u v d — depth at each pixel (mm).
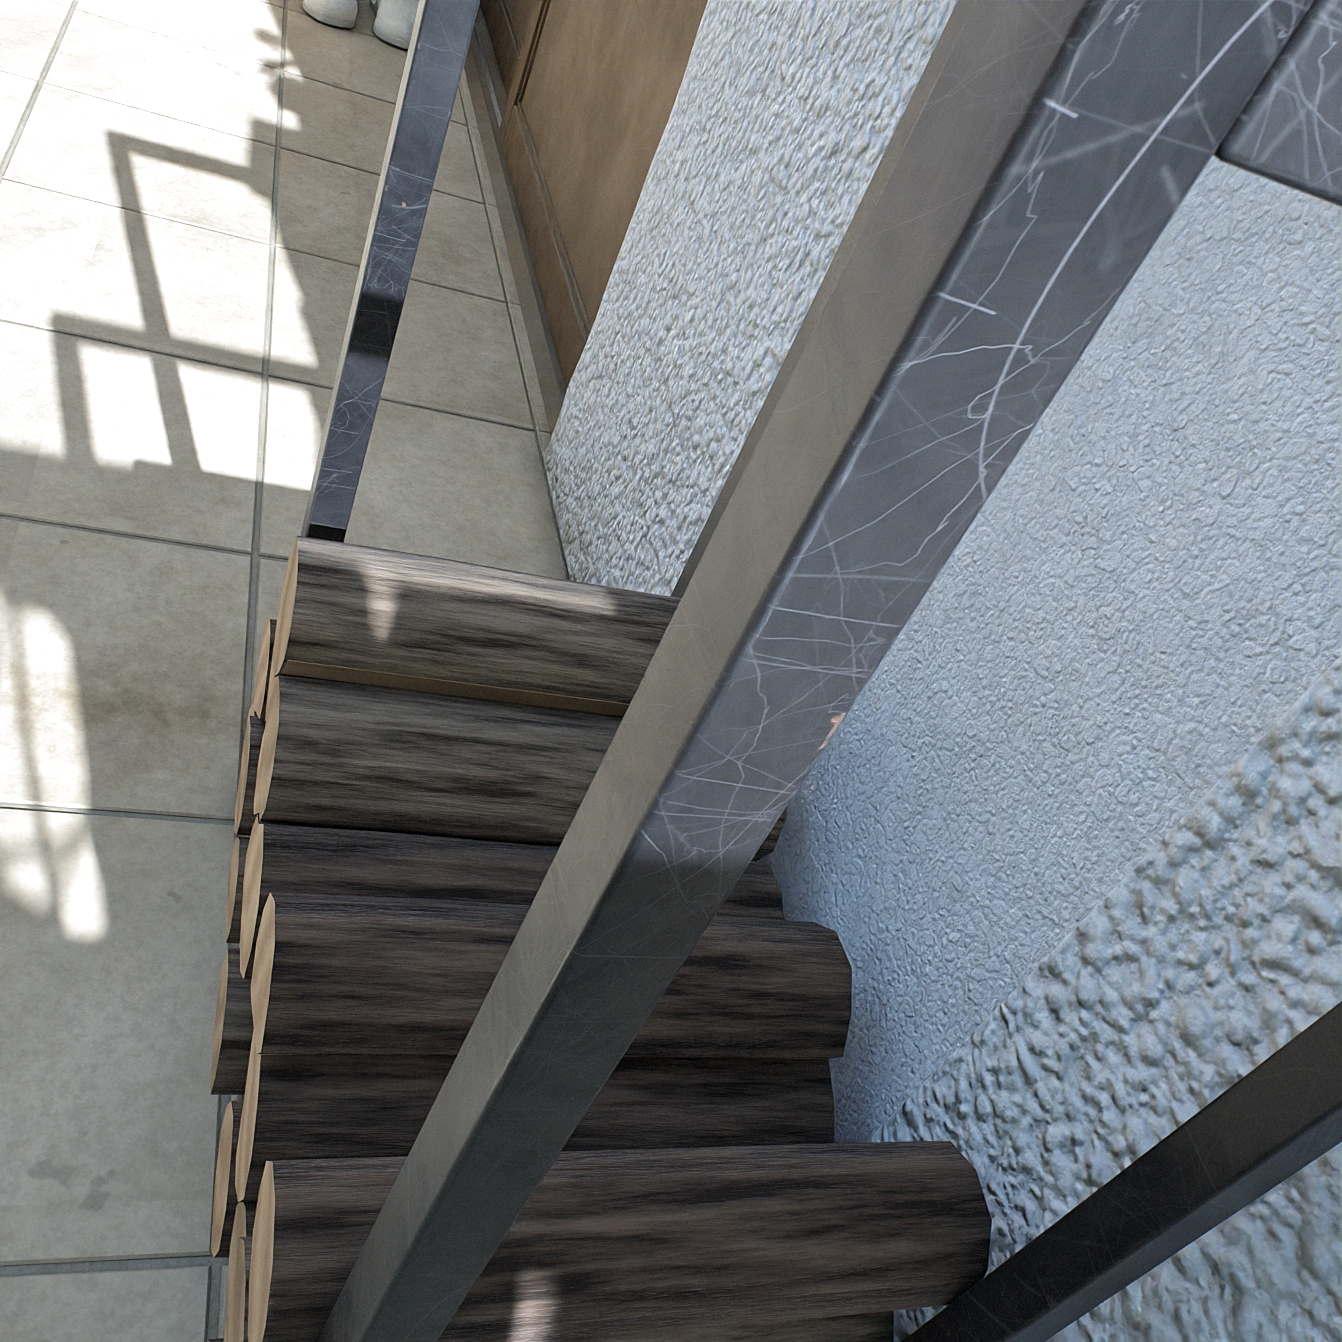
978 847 647
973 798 655
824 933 681
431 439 1463
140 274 1498
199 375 1390
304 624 648
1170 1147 435
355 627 657
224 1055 693
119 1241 725
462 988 582
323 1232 439
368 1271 362
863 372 162
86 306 1408
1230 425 526
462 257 1852
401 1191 337
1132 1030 518
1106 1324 511
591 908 230
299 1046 556
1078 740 586
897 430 162
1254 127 141
